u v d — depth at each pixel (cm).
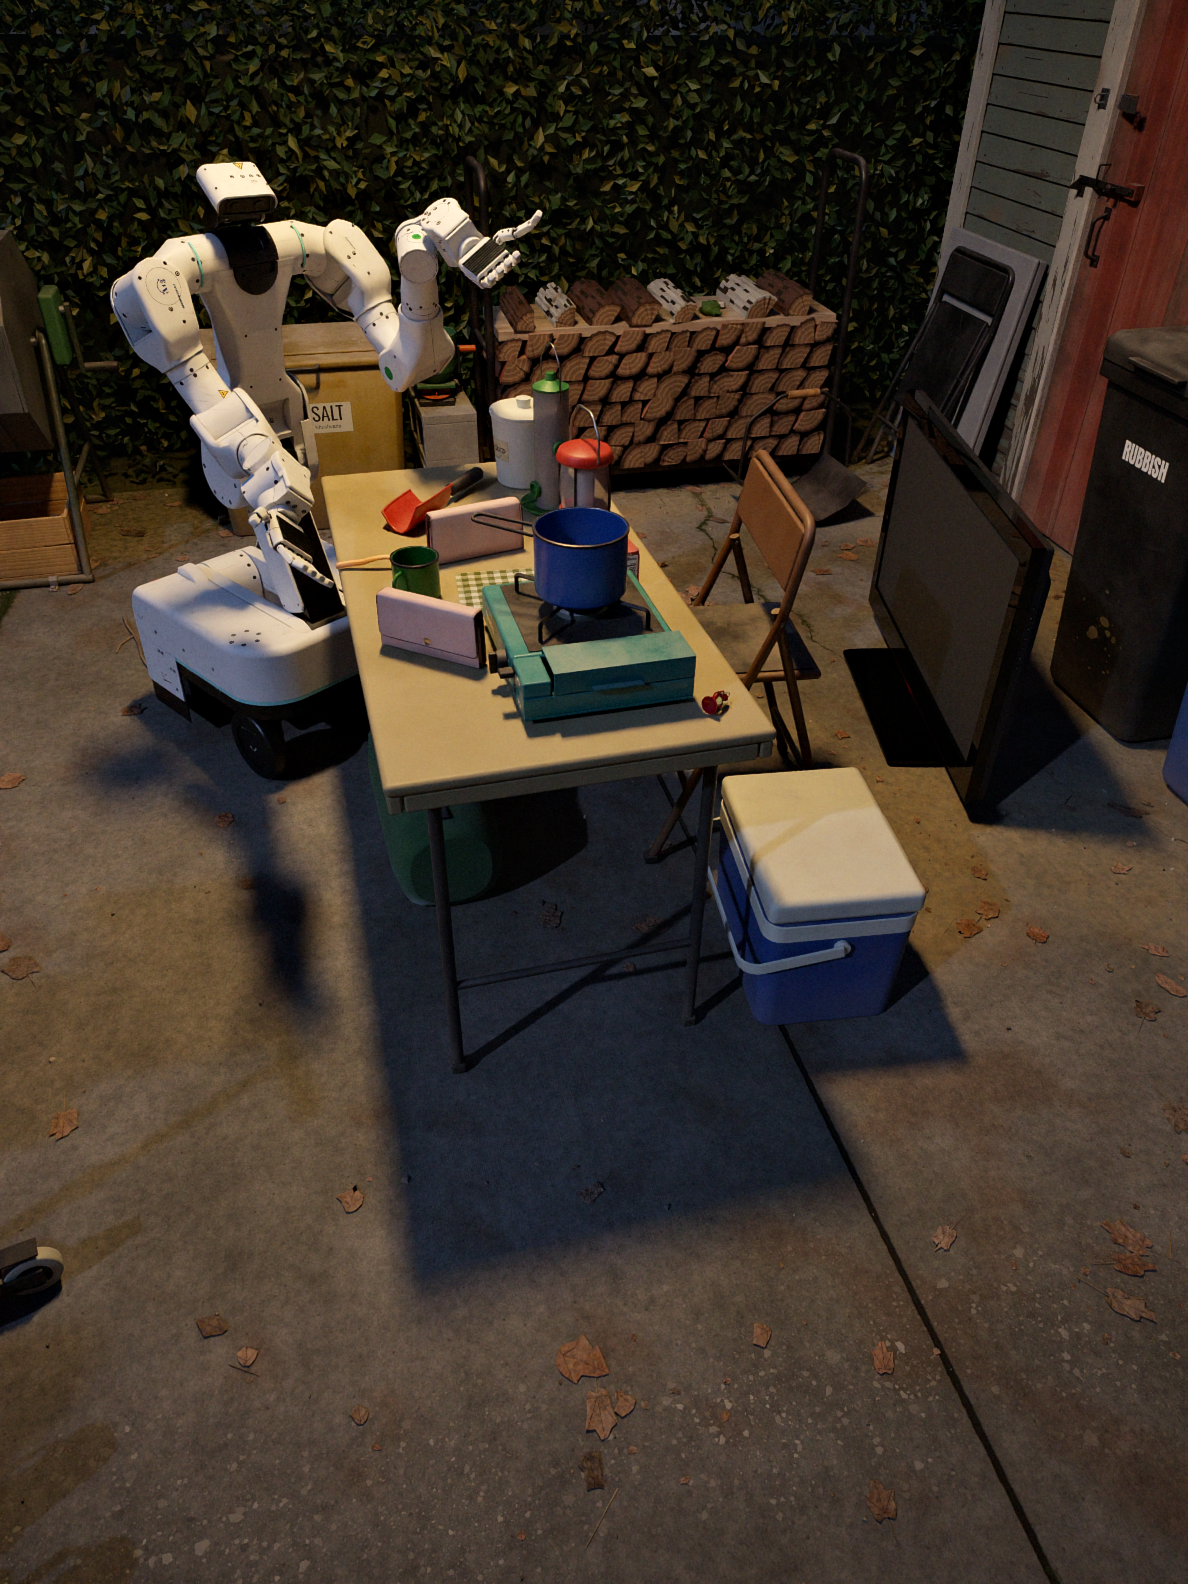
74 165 361.9
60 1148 192.1
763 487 233.3
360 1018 216.3
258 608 269.8
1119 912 243.4
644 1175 189.5
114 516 403.0
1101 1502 150.4
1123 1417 159.2
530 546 219.4
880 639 338.7
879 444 473.1
